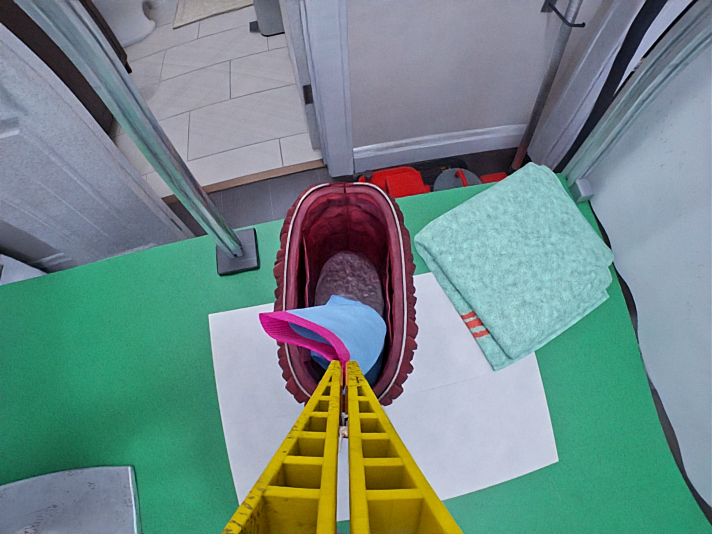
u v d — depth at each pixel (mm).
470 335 476
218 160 1444
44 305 492
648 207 420
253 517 58
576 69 978
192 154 1460
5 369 454
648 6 595
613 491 389
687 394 384
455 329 480
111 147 687
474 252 483
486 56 974
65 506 377
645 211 427
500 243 488
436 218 536
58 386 446
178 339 477
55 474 391
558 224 497
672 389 406
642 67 332
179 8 1889
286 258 362
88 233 877
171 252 523
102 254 1008
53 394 441
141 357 467
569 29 786
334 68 914
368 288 495
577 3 720
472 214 502
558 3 796
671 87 339
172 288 503
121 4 1553
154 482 404
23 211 691
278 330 219
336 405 114
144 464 412
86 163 641
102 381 452
